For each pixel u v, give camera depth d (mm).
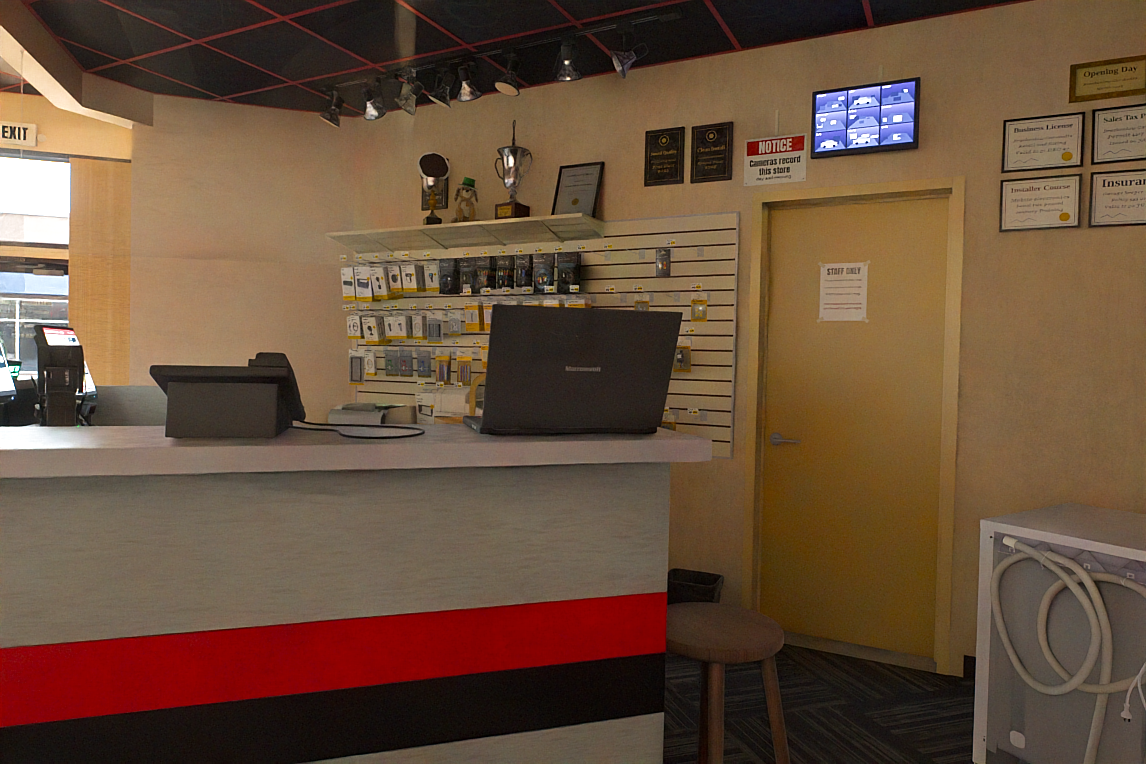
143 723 1123
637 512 1368
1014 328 3152
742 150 3683
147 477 1115
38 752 1081
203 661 1146
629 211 3966
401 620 1239
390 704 1237
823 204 3616
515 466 1293
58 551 1082
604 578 1351
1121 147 2969
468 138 4445
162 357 4543
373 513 1220
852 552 3587
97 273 4434
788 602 3729
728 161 3696
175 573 1131
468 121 4444
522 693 1309
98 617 1100
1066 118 3054
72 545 1087
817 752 2595
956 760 2563
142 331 4506
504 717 1299
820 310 3645
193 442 1088
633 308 3940
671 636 1678
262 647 1172
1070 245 3058
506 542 1292
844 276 3592
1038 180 3101
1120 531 2257
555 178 4173
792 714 2872
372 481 1218
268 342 4729
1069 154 3050
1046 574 2225
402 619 1240
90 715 1100
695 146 3774
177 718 1137
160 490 1121
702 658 1611
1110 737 2086
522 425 1269
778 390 3743
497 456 1181
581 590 1338
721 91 3729
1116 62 2963
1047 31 3088
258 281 4701
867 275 3545
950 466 3258
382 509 1225
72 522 1086
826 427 3638
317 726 1202
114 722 1110
